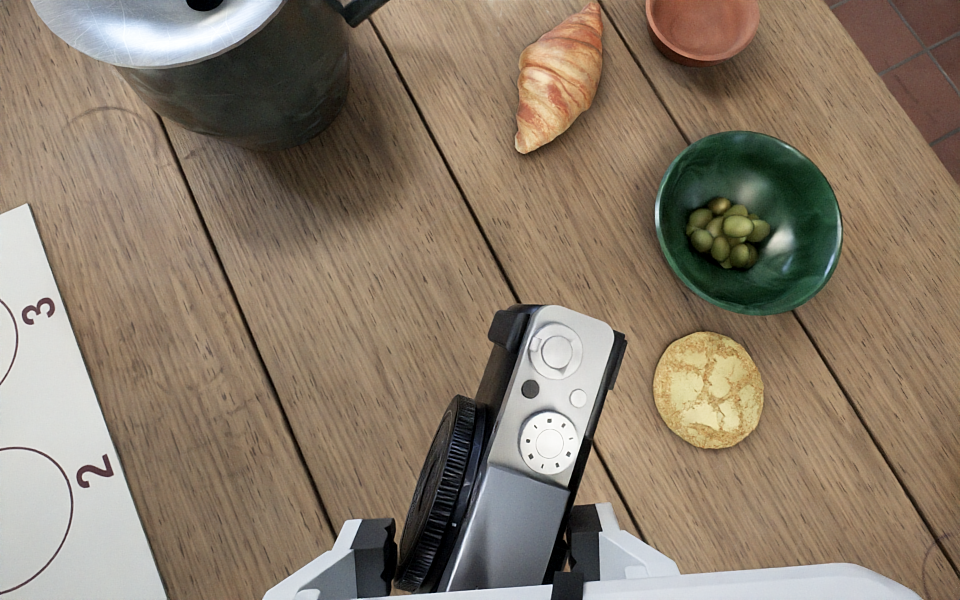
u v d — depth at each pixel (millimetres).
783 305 374
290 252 422
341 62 387
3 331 397
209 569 370
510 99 461
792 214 424
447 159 446
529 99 434
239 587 369
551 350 164
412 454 393
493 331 210
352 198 434
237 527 377
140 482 381
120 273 413
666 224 419
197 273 416
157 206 426
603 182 448
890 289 438
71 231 418
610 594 127
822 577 130
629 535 162
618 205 444
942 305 437
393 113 453
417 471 390
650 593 127
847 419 413
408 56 466
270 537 377
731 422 395
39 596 360
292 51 340
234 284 415
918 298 437
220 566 371
